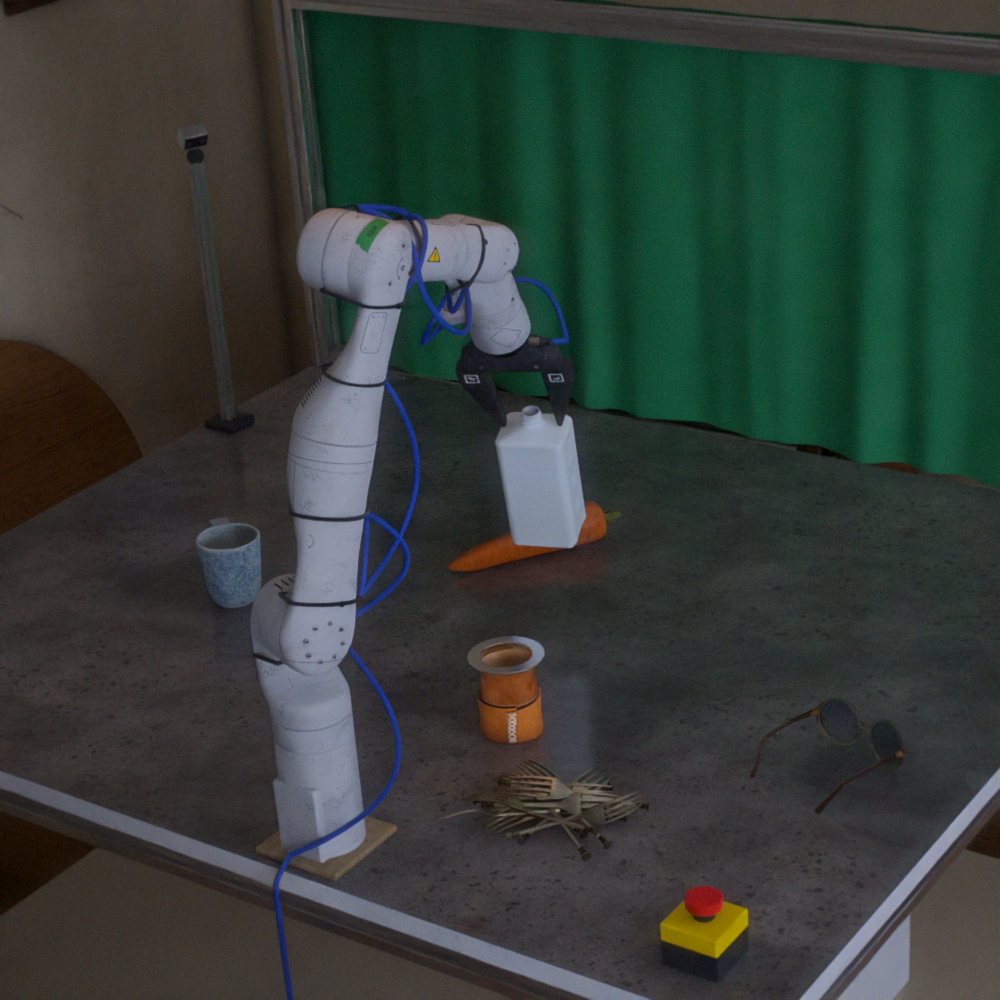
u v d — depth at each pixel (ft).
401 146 12.476
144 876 12.187
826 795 8.791
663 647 9.944
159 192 16.093
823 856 8.420
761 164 11.221
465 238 8.513
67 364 15.372
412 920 8.263
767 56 10.958
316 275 7.817
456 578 10.678
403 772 9.154
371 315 7.788
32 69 14.841
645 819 8.727
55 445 15.260
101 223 15.660
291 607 8.093
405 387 12.872
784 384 11.682
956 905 11.456
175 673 10.025
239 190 16.818
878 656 9.743
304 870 8.568
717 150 11.362
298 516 8.022
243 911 11.833
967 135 10.572
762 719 9.338
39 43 14.849
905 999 10.805
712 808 8.764
